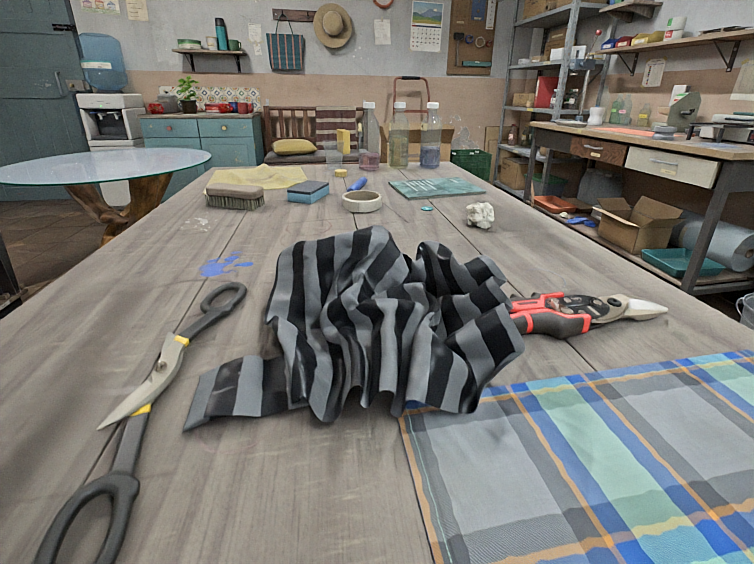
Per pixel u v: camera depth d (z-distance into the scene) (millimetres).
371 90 3232
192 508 201
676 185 2032
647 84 2181
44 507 200
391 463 226
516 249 537
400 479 217
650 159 1526
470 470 221
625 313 366
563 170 2984
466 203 756
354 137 3226
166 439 240
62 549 182
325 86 3147
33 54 2698
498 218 666
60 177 1358
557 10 2445
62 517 185
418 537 189
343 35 2963
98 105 2519
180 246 532
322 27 2921
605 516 198
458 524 194
